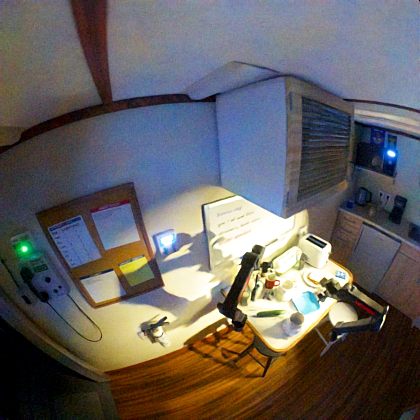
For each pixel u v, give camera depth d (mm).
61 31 72
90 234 620
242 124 577
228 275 1164
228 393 943
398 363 551
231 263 1126
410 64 74
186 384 1038
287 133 428
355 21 67
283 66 302
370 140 1373
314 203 606
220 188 860
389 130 1208
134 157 616
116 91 389
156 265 827
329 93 436
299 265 1239
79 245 608
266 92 430
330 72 275
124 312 865
